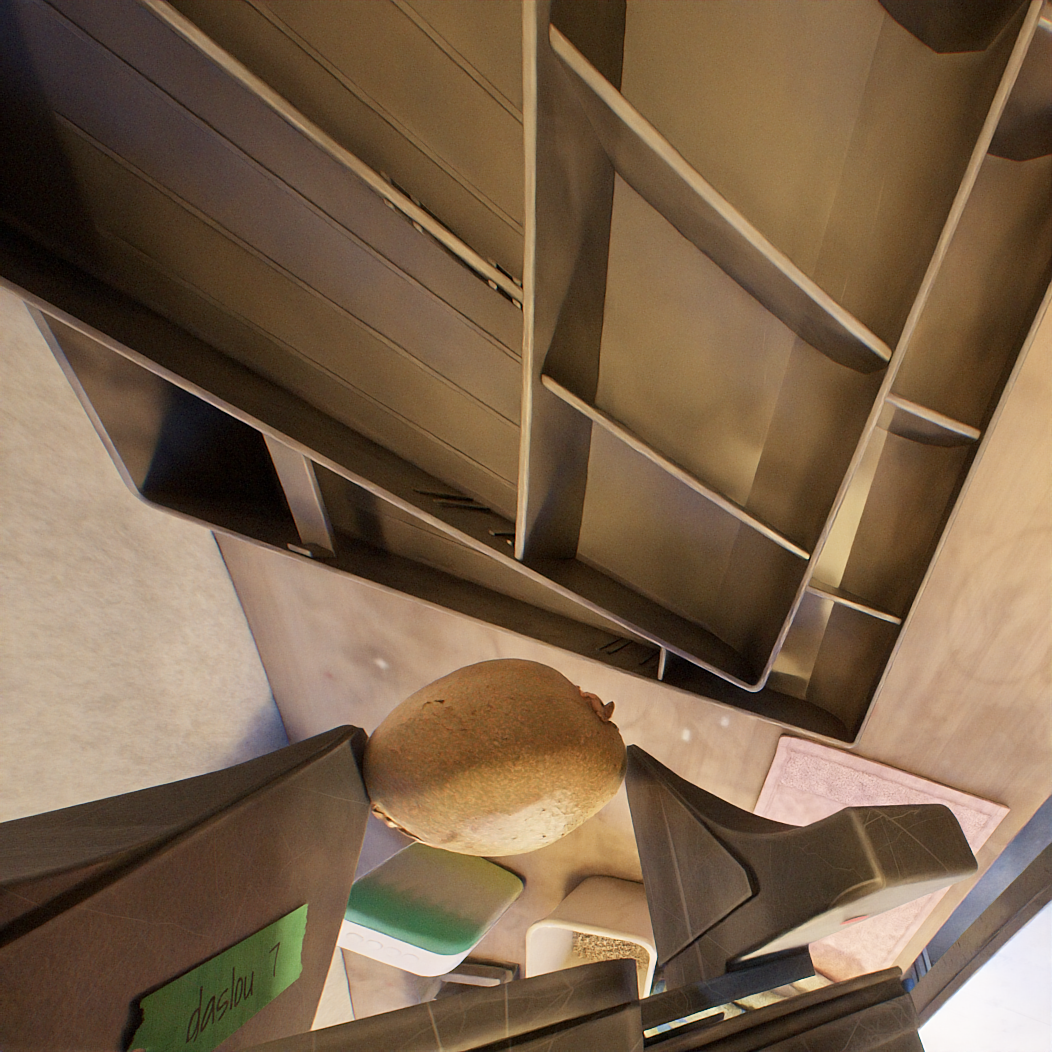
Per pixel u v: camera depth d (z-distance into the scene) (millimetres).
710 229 149
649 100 156
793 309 158
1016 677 292
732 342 178
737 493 200
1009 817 350
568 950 427
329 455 166
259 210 174
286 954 81
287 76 161
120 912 52
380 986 494
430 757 101
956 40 143
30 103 170
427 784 101
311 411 190
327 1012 489
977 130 135
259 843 72
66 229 181
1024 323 183
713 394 185
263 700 326
